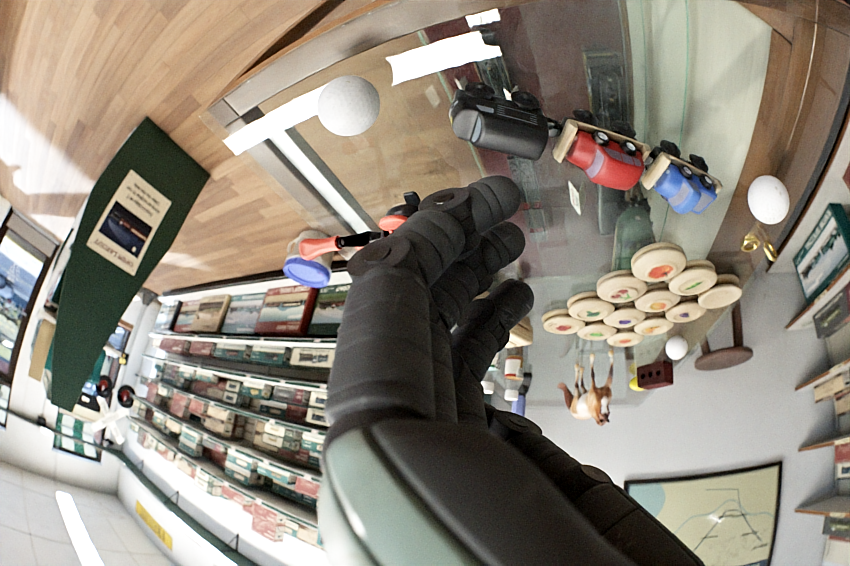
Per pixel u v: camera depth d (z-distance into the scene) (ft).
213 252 8.197
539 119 0.613
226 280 9.770
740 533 3.178
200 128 4.286
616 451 4.966
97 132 3.992
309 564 5.875
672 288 1.161
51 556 2.869
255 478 6.571
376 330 0.225
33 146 3.786
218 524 7.184
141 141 3.881
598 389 1.998
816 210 3.016
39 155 4.130
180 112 3.935
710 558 3.241
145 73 3.118
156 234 4.359
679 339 1.646
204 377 8.550
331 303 7.858
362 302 0.255
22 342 6.968
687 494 4.038
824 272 3.145
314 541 5.746
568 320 1.562
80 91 2.995
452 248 0.340
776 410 3.824
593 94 1.713
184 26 2.595
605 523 0.220
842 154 1.950
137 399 9.603
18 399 6.155
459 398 0.376
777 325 4.398
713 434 4.299
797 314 4.217
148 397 9.650
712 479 3.937
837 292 2.779
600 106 1.755
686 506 3.945
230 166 5.134
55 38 1.768
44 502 4.871
